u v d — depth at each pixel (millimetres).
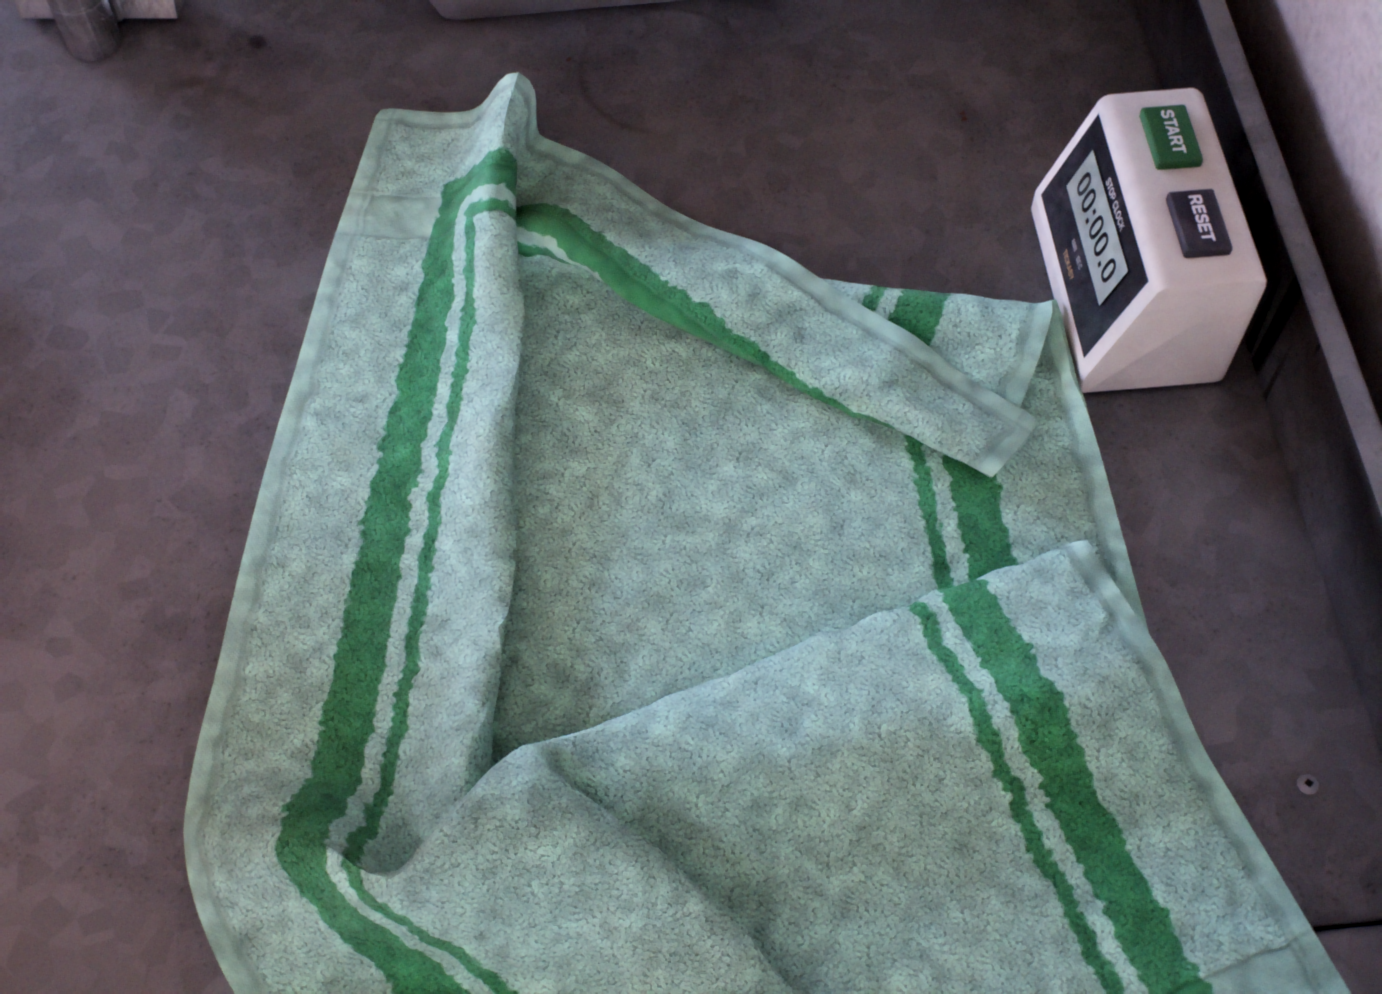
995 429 654
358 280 710
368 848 559
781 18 792
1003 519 643
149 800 595
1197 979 551
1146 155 652
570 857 540
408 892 529
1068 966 554
